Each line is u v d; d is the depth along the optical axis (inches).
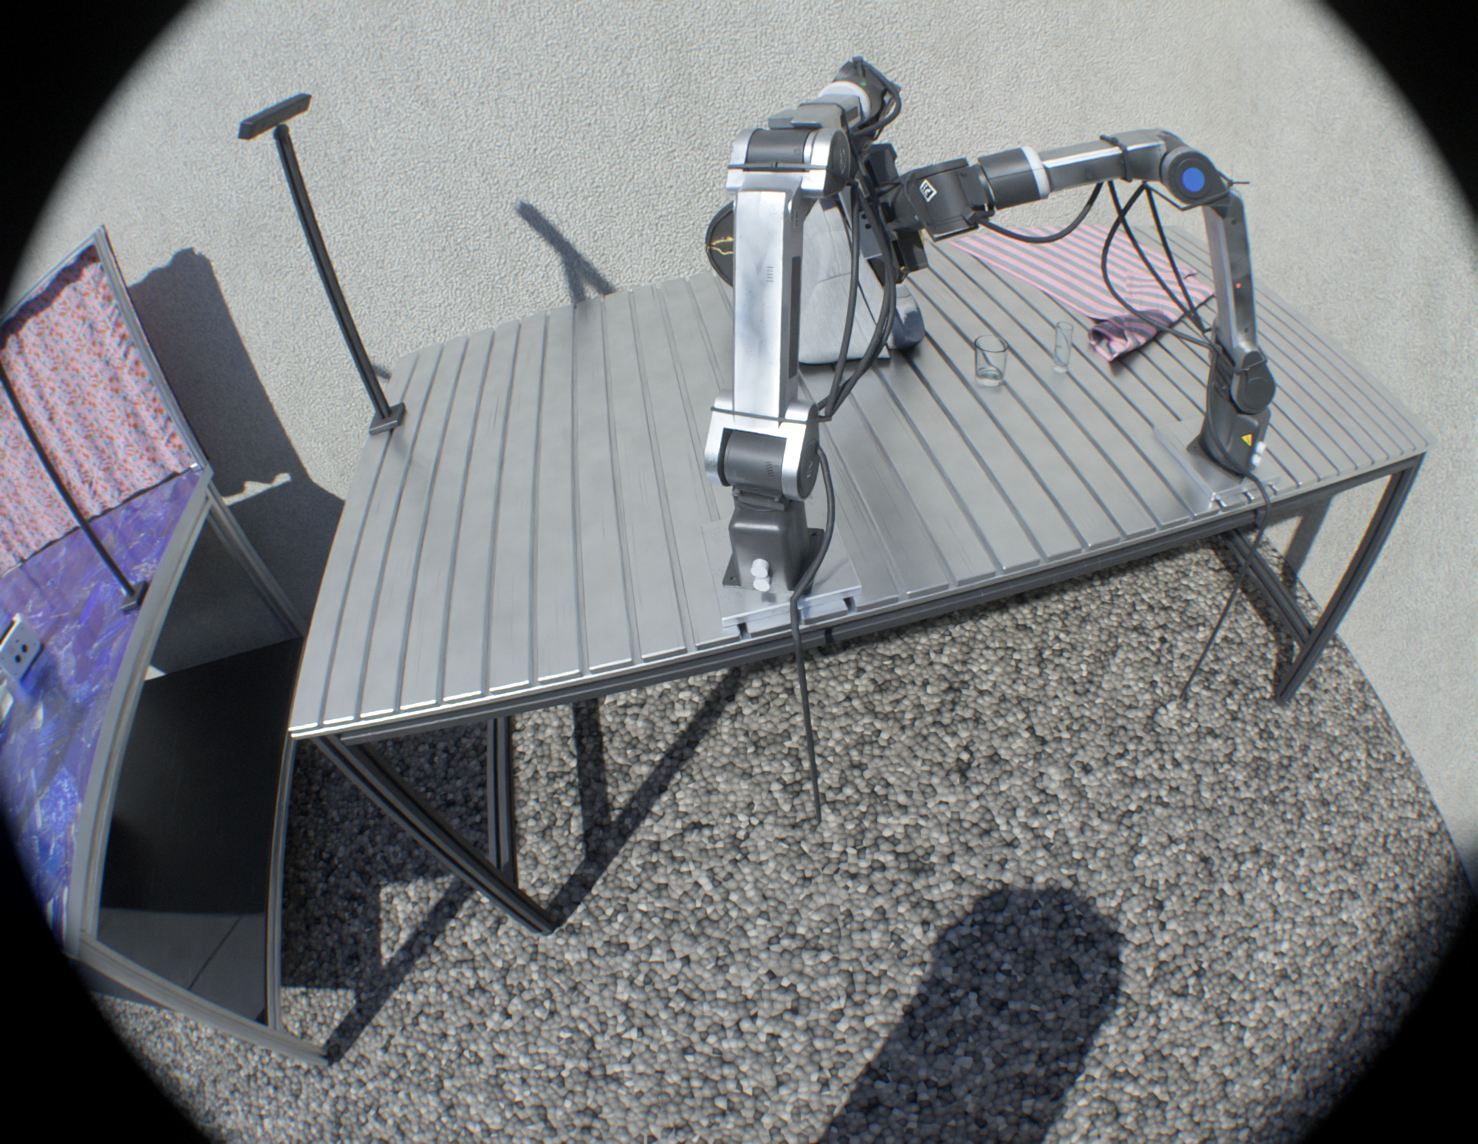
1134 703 58.14
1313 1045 31.92
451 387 45.72
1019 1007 42.17
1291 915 40.78
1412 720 46.25
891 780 57.08
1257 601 63.09
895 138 50.96
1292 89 40.84
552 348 47.13
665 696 65.50
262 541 63.09
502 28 38.45
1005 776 55.69
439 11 35.92
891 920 48.80
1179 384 36.99
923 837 53.18
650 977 47.50
